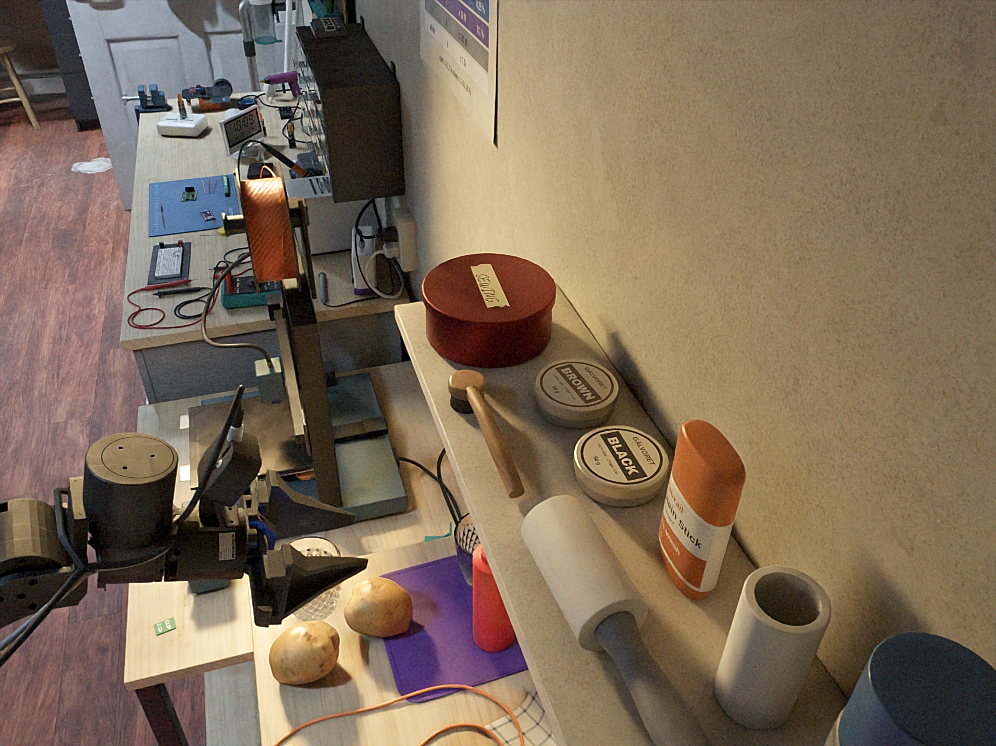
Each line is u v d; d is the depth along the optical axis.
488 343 0.798
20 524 0.588
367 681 1.039
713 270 0.614
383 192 1.780
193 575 0.639
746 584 0.488
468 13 1.108
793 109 0.495
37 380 2.871
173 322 1.791
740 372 0.602
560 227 0.911
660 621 0.584
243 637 1.351
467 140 1.228
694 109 0.602
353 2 2.053
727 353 0.615
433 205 1.539
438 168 1.446
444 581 1.162
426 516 1.569
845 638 0.533
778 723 0.519
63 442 2.622
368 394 1.780
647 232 0.709
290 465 1.535
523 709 1.007
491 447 0.693
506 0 0.957
